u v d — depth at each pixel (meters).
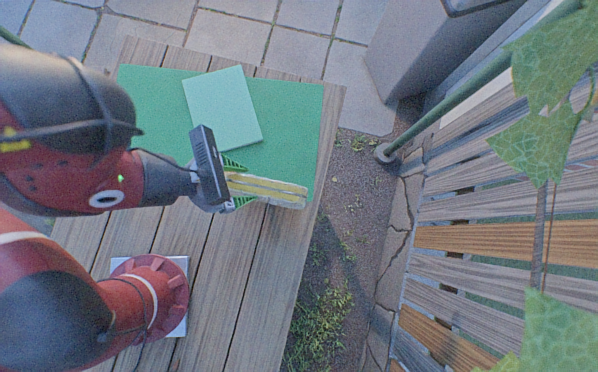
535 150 0.358
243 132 0.640
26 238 0.278
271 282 0.606
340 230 1.369
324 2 1.537
